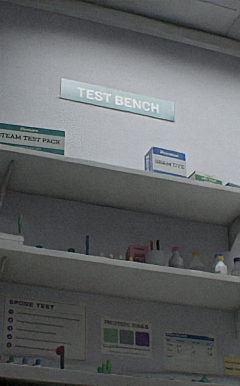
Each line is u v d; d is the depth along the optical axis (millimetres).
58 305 2607
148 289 2639
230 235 2974
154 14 3408
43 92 3028
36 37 3153
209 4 3350
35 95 3007
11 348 2475
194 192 2778
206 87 3349
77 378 1849
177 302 2746
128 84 3201
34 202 2773
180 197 2809
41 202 2784
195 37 3429
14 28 3137
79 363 2535
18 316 2538
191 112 3247
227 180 3135
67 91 3066
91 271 2504
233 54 3503
